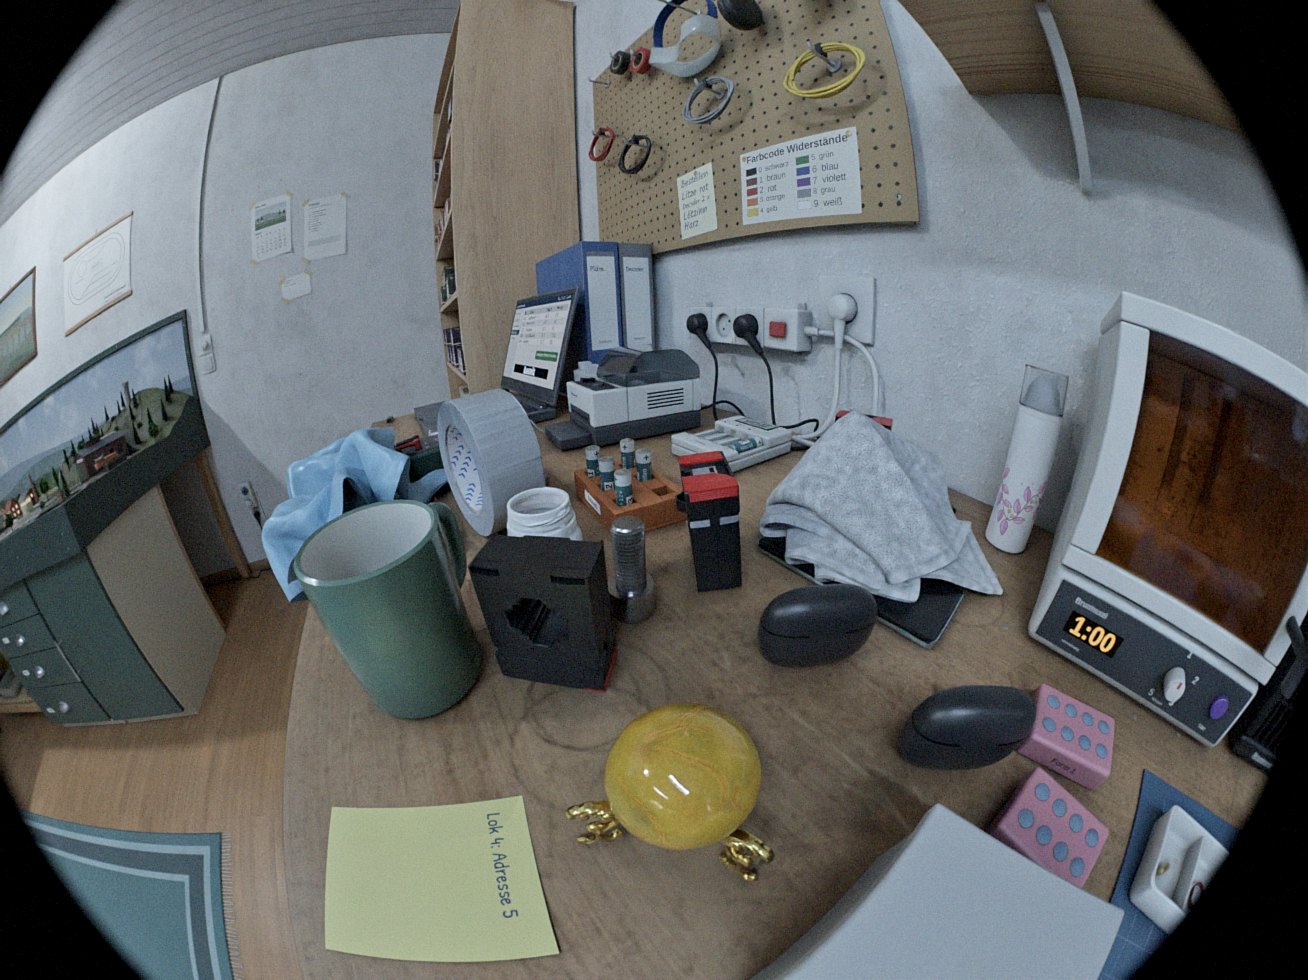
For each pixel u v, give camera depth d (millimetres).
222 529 1256
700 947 73
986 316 295
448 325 1662
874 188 338
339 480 298
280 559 310
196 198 742
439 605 168
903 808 109
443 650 170
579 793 140
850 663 195
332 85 894
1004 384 298
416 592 154
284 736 715
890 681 176
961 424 356
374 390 1605
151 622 570
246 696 793
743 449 455
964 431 354
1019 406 234
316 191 1117
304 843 87
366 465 350
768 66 363
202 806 377
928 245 325
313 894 65
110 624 388
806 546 263
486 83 705
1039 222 201
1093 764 67
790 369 567
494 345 1015
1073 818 52
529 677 200
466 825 120
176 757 454
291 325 1286
